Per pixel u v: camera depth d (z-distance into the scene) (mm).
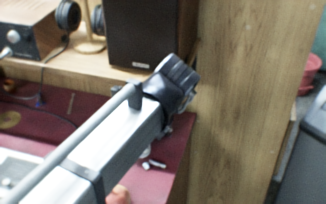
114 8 755
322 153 1410
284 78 995
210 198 1440
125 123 469
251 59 990
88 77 856
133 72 851
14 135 1089
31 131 1103
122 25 775
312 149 1444
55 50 940
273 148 1169
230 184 1348
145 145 500
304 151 1484
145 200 893
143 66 827
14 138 1078
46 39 899
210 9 935
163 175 959
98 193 393
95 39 957
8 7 914
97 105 1208
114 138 446
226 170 1306
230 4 910
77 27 932
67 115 1166
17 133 1096
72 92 1270
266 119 1104
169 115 533
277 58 964
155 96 505
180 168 1109
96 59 901
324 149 1394
